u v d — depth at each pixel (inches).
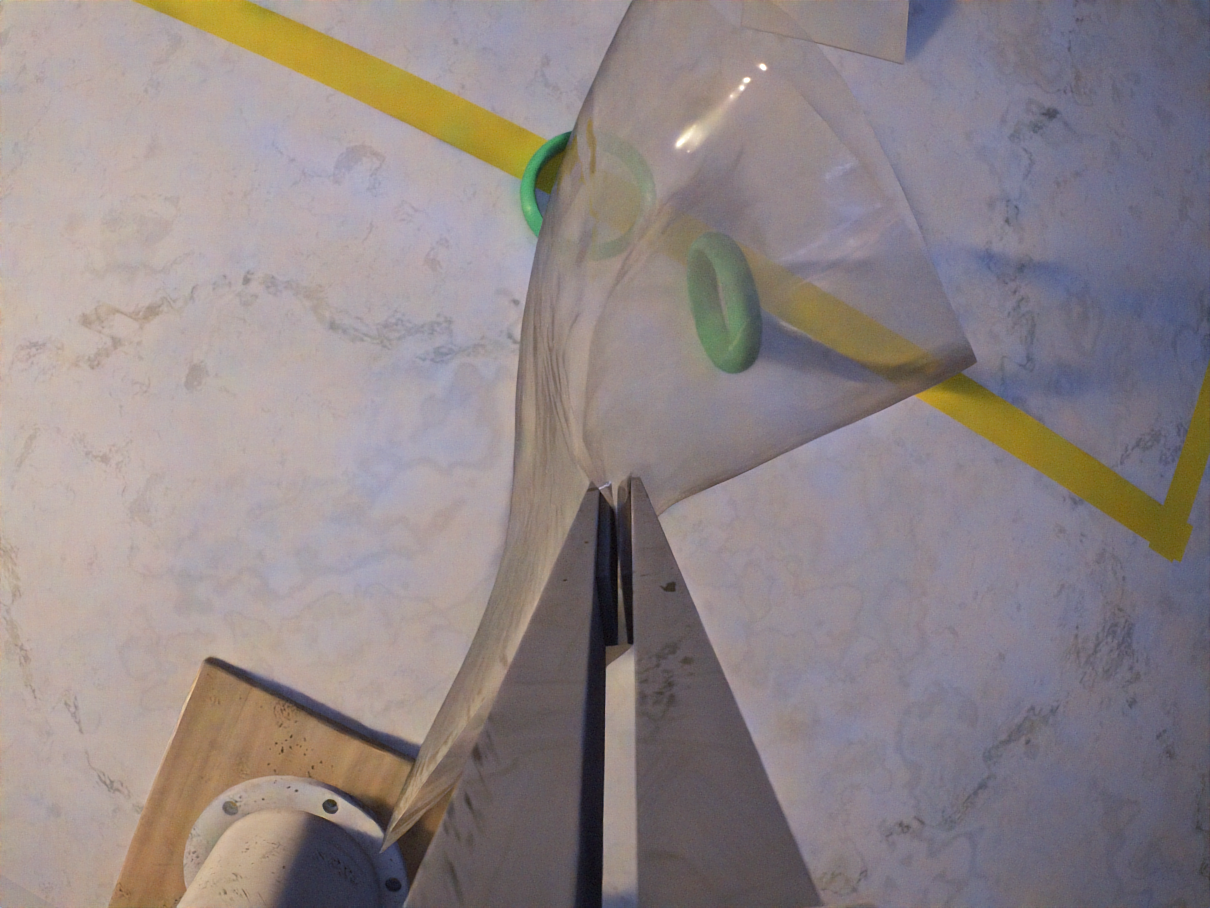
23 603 17.20
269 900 13.14
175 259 17.91
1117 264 21.43
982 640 20.57
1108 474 21.23
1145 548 21.42
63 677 17.31
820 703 19.90
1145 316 21.55
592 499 6.12
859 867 20.02
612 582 5.49
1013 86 21.07
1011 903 20.70
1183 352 21.75
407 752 18.49
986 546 20.62
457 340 18.82
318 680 18.23
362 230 18.55
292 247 18.31
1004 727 20.66
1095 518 21.15
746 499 19.71
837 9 20.08
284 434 18.23
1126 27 21.82
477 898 2.97
